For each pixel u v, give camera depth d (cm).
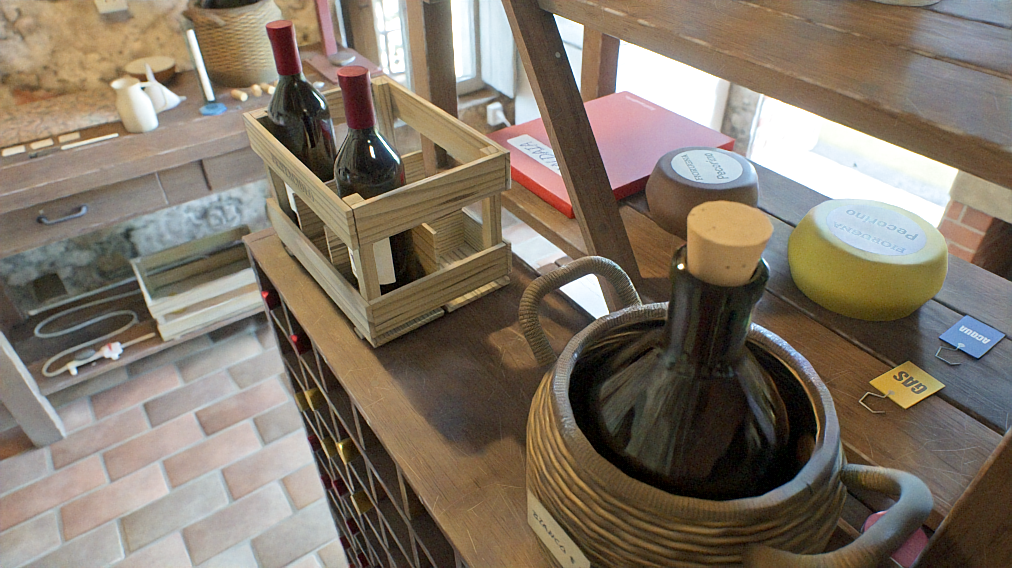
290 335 91.5
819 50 54.9
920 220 75.2
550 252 285.4
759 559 39.1
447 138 85.6
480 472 65.6
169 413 218.0
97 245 241.3
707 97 304.7
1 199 163.3
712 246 37.5
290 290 88.7
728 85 309.3
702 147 90.0
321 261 81.9
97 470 200.9
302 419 122.7
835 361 68.5
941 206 309.1
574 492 44.6
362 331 80.3
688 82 291.4
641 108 112.8
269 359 236.9
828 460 42.8
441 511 62.3
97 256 243.4
